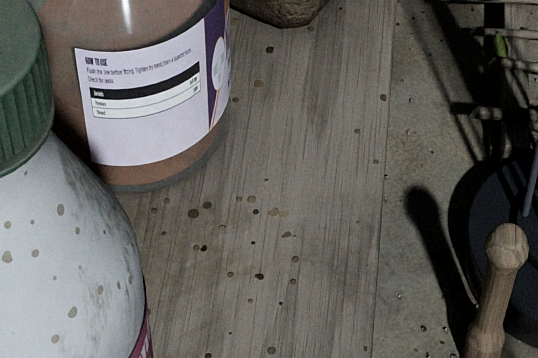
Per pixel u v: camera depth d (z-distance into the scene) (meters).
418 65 1.085
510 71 1.034
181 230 0.454
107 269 0.278
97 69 0.410
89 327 0.275
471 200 0.995
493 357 0.878
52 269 0.264
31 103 0.240
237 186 0.468
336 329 0.431
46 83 0.245
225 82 0.456
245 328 0.429
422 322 0.922
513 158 0.994
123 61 0.408
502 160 0.997
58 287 0.266
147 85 0.419
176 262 0.445
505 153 0.991
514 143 0.986
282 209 0.462
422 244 0.966
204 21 0.417
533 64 1.029
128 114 0.426
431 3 1.134
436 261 0.957
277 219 0.459
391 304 0.931
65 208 0.265
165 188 0.466
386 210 0.985
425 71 1.081
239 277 0.442
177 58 0.417
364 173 0.474
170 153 0.447
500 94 1.068
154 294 0.436
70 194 0.267
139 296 0.294
